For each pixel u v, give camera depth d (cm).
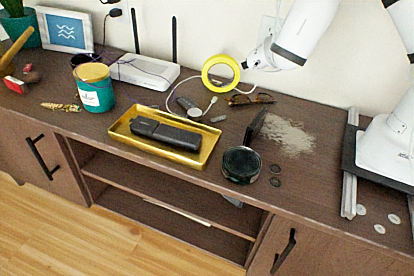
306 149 62.0
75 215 103.0
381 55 64.5
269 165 57.3
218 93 76.5
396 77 66.4
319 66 71.7
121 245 96.0
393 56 63.7
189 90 76.3
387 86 68.6
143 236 99.1
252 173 51.3
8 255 90.2
